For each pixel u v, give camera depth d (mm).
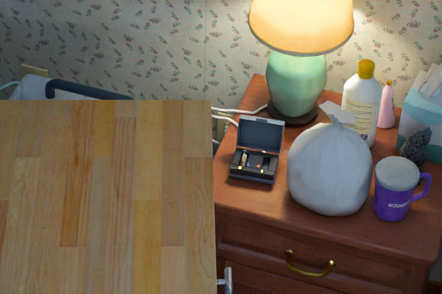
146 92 2692
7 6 2651
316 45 2178
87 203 1800
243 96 2455
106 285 1684
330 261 2250
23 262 1711
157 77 2648
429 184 2195
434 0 2269
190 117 1947
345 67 2453
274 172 2256
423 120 2267
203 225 1773
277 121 2279
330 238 2189
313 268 2294
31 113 1943
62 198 1806
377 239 2174
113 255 1725
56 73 2746
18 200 1800
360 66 2211
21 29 2686
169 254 1730
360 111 2274
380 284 2265
